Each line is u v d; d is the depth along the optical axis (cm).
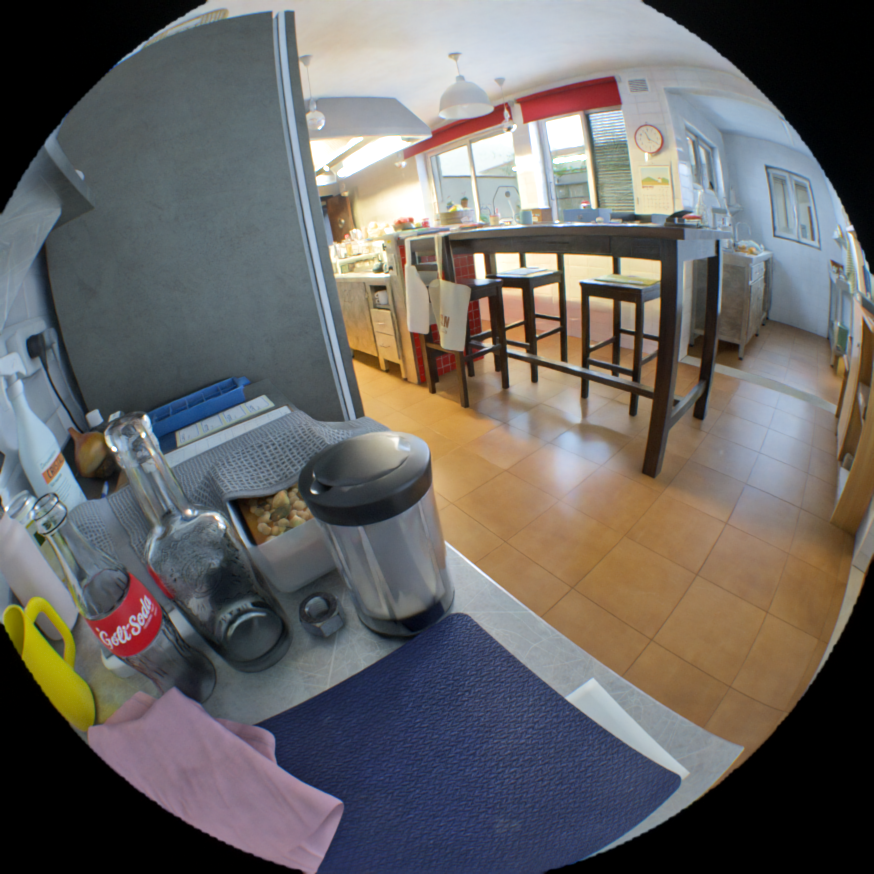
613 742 14.3
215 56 49.8
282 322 84.8
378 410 268.0
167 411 69.3
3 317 30.1
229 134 62.0
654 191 226.9
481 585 27.4
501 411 240.2
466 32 152.1
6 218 16.6
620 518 142.4
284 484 34.5
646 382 246.3
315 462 22.8
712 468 154.6
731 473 147.8
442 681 20.3
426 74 221.4
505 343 254.1
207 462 49.5
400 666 21.7
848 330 191.4
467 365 294.3
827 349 252.5
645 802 9.5
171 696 16.3
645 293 180.3
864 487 75.6
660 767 11.5
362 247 366.3
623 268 281.8
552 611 112.0
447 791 13.7
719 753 10.1
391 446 22.8
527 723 16.9
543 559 132.6
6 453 29.9
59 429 53.4
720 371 244.4
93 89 29.8
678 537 125.5
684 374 248.8
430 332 278.7
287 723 18.1
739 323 246.3
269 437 39.3
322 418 98.5
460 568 29.2
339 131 244.6
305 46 143.0
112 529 36.6
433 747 16.4
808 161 172.3
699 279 263.4
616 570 120.5
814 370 218.7
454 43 168.5
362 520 19.3
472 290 224.2
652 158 214.0
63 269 50.7
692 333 288.9
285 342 86.7
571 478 171.2
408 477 19.9
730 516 126.0
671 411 146.7
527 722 16.9
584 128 257.6
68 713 10.8
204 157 61.2
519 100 269.6
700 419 193.1
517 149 309.0
